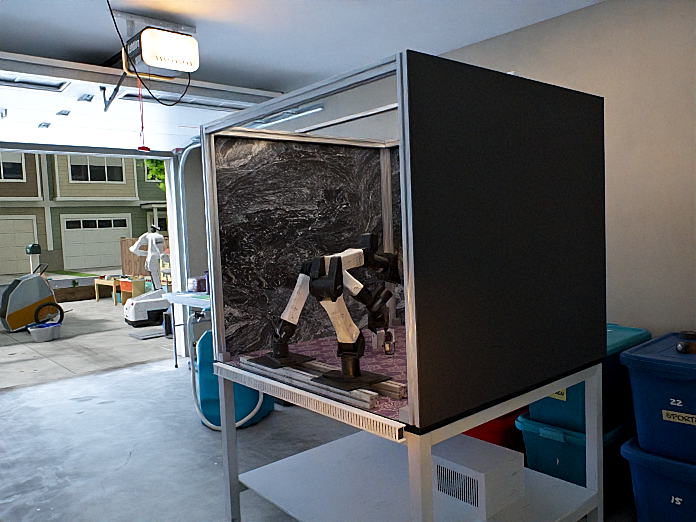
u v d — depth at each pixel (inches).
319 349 100.89
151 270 325.39
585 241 82.29
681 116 103.15
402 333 112.36
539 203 74.03
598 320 85.50
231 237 97.97
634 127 109.39
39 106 152.52
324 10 110.77
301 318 108.10
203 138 93.52
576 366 81.46
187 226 237.15
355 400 68.82
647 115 107.47
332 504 87.57
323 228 111.04
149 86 135.88
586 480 89.39
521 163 71.10
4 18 108.03
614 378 97.75
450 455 87.62
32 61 118.56
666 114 104.99
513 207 70.19
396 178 119.38
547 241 75.54
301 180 107.32
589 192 82.72
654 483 86.76
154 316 326.59
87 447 140.33
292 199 106.08
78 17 109.07
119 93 143.23
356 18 115.77
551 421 101.03
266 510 105.12
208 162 93.15
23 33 116.32
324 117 179.02
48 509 109.08
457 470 84.57
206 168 93.15
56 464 130.60
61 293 455.67
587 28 114.74
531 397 75.07
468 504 83.44
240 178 98.83
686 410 82.82
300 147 106.99
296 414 158.54
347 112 170.75
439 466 87.27
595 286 84.62
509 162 69.40
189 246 237.95
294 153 106.13
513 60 127.76
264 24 116.97
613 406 98.75
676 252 105.50
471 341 65.33
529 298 73.03
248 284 100.39
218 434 145.49
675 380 83.28
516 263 70.91
